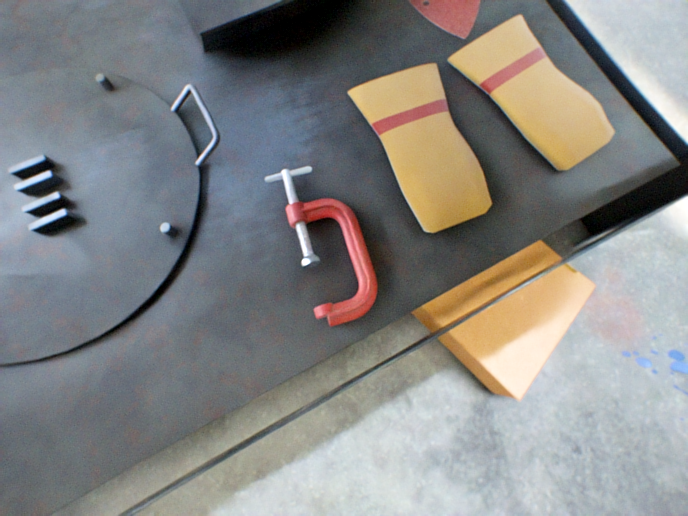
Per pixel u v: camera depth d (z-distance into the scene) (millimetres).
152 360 342
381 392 531
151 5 473
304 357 346
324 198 398
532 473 505
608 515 494
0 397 330
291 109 432
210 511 481
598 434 523
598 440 520
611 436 522
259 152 413
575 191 408
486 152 421
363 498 490
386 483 496
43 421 325
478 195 380
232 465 497
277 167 408
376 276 372
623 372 549
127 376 337
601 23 758
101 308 348
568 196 406
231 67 448
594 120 409
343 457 504
